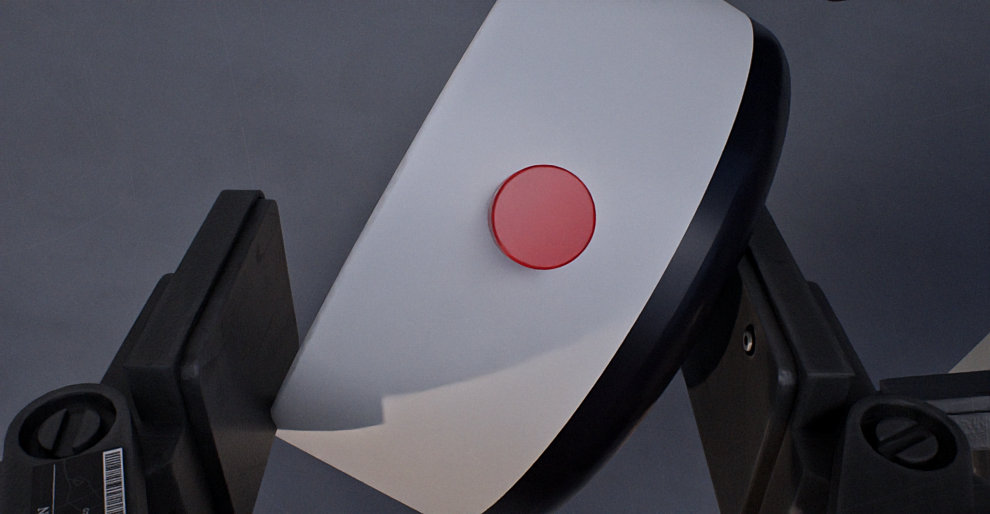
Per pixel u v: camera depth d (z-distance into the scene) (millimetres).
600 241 93
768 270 96
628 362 95
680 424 265
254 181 265
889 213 272
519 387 97
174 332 86
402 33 270
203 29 267
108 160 263
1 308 259
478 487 107
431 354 96
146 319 100
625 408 97
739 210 96
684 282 94
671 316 94
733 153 97
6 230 260
